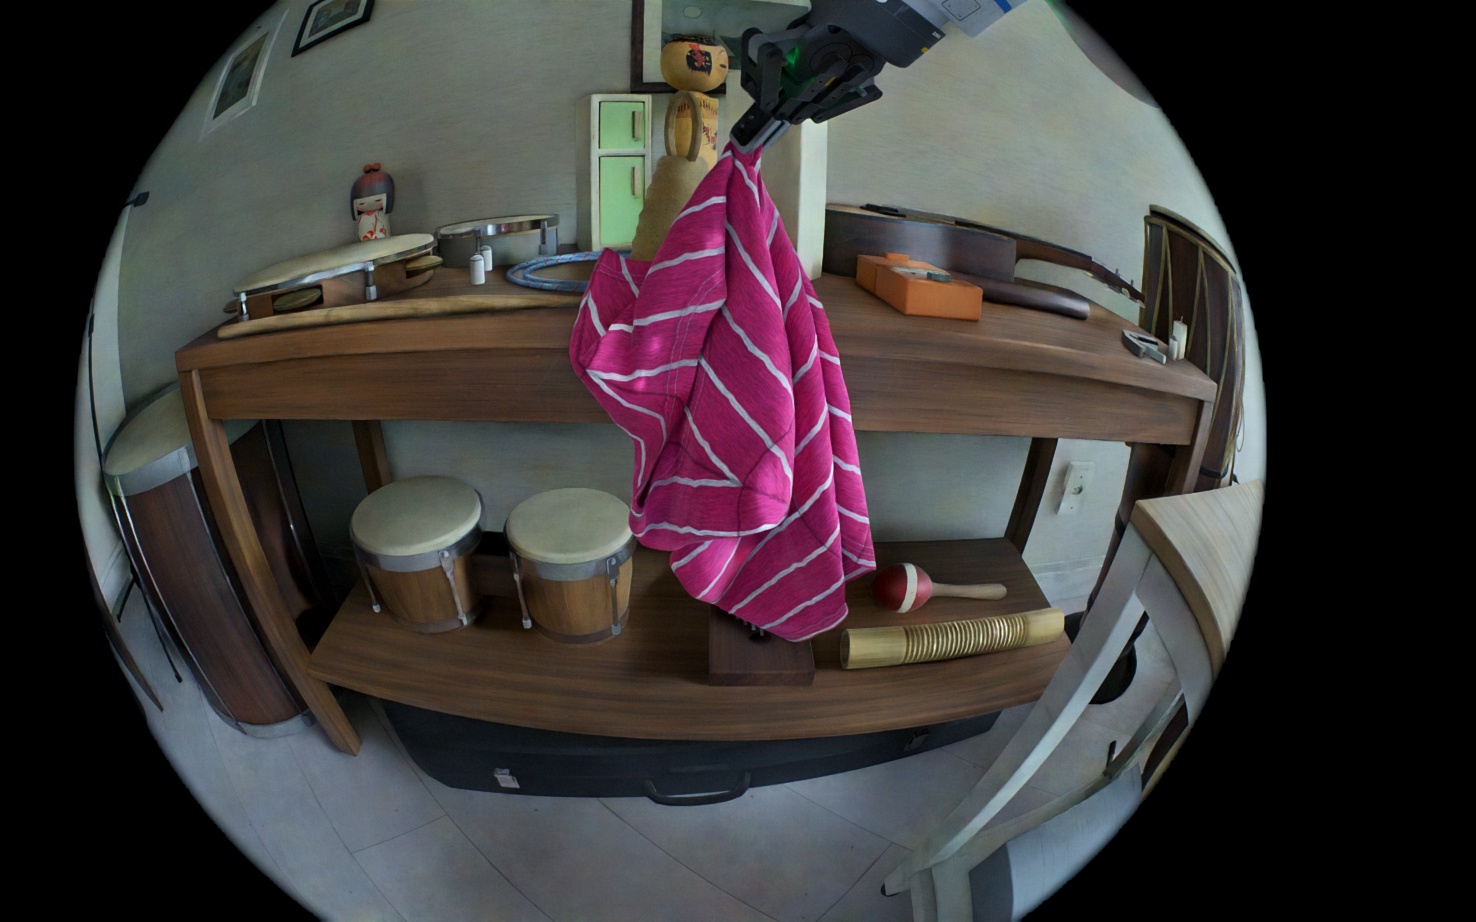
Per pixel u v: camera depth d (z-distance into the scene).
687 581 0.443
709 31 0.662
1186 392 0.386
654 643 0.765
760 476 0.368
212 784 0.496
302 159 0.746
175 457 0.511
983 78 0.647
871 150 0.735
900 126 0.712
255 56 0.591
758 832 0.675
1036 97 0.640
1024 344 0.390
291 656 0.617
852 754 0.733
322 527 1.086
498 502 1.025
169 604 0.549
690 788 0.730
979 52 0.622
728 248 0.372
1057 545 1.024
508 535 0.706
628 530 0.720
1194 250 0.446
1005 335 0.400
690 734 0.628
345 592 1.122
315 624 0.816
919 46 0.235
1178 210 0.651
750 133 0.335
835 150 0.741
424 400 0.452
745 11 0.641
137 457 0.511
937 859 0.443
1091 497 0.970
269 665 0.695
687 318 0.377
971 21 0.195
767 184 0.489
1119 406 0.420
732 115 0.478
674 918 0.531
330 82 0.679
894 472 0.964
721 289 0.369
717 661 0.696
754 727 0.629
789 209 0.487
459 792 0.713
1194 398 0.403
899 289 0.432
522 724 0.640
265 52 0.591
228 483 0.517
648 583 0.883
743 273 0.363
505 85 0.711
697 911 0.543
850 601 0.835
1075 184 0.703
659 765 0.693
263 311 0.442
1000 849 0.376
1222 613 0.143
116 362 0.904
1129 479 0.744
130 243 0.756
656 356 0.385
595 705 0.661
